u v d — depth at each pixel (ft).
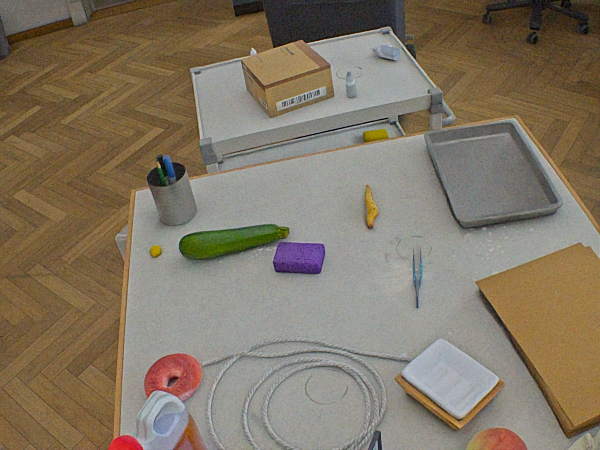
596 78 10.098
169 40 13.513
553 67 10.519
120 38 14.101
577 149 8.720
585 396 2.701
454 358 2.960
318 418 2.972
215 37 13.236
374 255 3.735
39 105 12.219
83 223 9.061
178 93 11.571
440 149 4.409
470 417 2.714
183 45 13.184
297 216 4.095
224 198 4.344
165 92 11.684
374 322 3.362
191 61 12.518
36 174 10.275
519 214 3.727
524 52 11.031
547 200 3.855
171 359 3.248
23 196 9.845
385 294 3.497
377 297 3.490
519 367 3.002
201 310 3.603
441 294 3.436
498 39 11.519
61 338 7.424
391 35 5.846
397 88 5.110
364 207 4.067
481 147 4.362
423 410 2.917
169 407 2.578
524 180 4.036
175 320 3.573
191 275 3.828
